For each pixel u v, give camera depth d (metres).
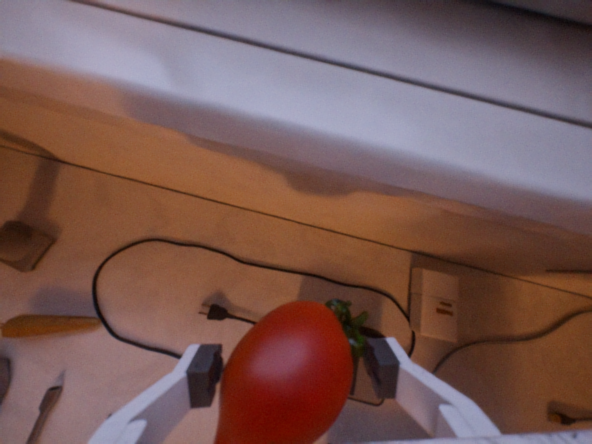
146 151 0.236
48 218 0.364
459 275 0.375
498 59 0.090
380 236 0.341
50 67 0.078
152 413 0.069
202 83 0.078
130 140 0.217
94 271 0.346
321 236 0.380
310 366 0.082
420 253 0.387
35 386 0.302
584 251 0.201
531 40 0.094
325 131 0.076
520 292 0.373
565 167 0.077
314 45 0.086
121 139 0.221
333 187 0.204
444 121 0.080
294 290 0.354
